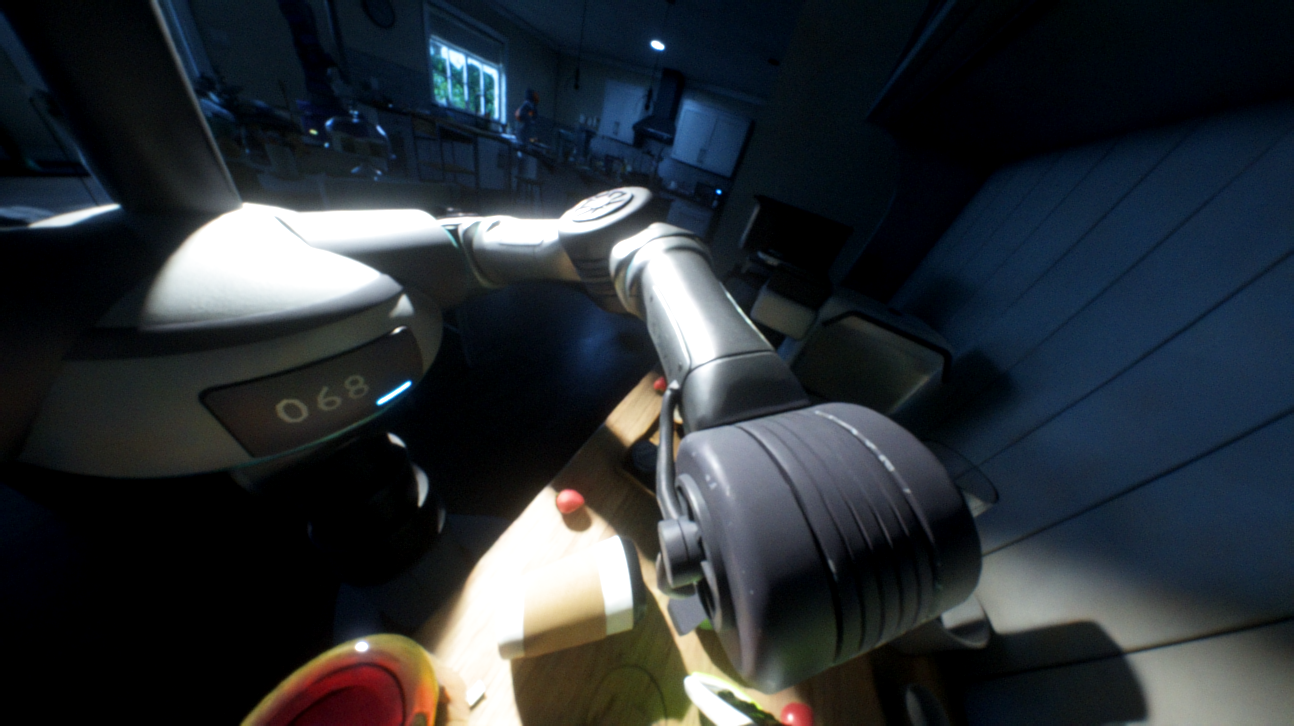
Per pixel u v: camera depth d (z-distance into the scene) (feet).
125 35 0.397
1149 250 0.891
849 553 0.176
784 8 6.984
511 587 0.655
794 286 1.321
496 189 15.764
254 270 0.531
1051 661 0.683
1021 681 0.713
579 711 0.610
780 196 3.515
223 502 2.605
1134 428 0.746
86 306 0.386
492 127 15.498
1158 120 1.003
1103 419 0.819
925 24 1.750
